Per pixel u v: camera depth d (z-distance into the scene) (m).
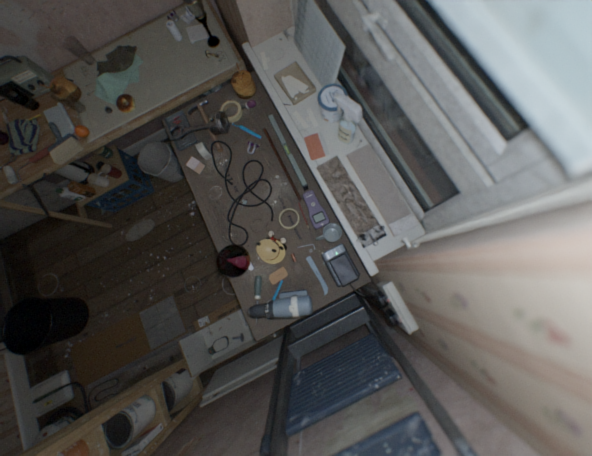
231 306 1.780
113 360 1.793
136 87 1.240
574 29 0.164
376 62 0.589
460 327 0.389
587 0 0.152
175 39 1.261
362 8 0.552
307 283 0.980
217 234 1.055
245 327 1.729
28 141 1.218
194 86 1.206
